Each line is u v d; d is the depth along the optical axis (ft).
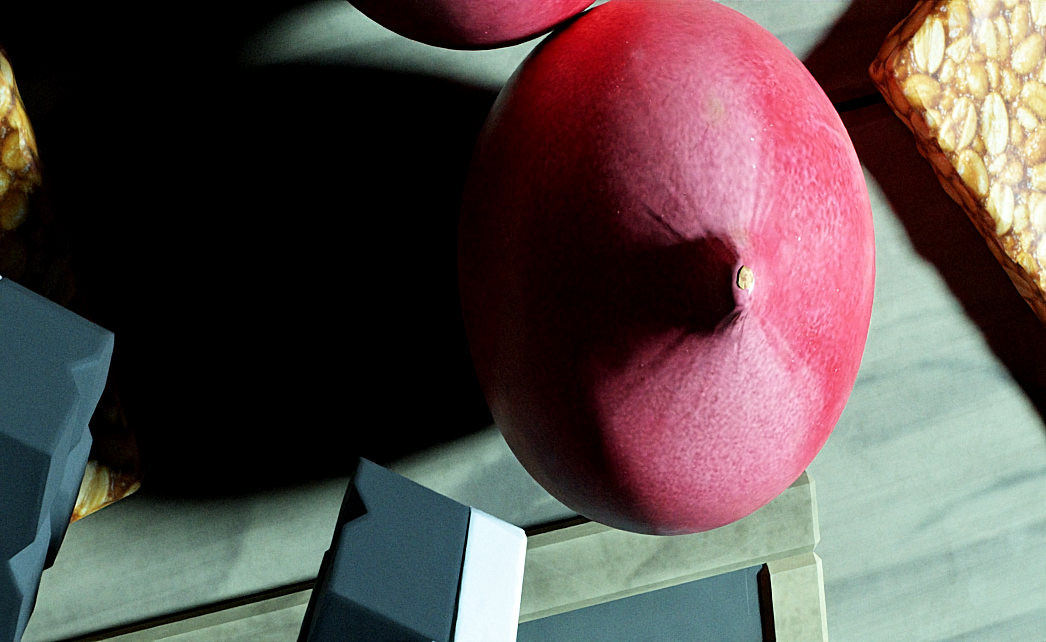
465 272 0.959
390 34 1.112
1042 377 1.265
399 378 1.164
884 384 1.240
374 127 1.124
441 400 1.174
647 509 0.948
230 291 1.146
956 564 1.283
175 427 1.139
